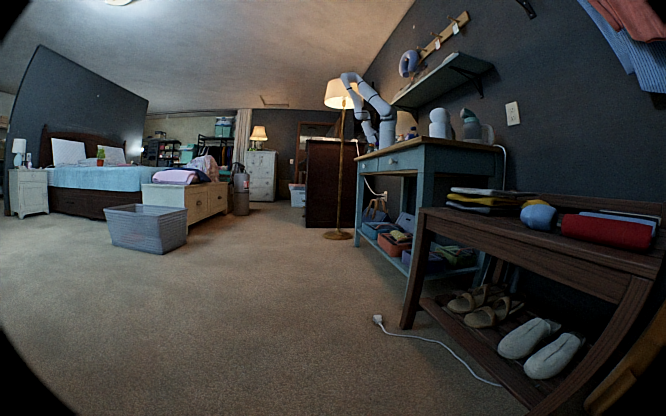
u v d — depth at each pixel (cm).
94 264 72.7
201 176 183.0
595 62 30.7
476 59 76.8
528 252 27.0
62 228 102.9
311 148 223.1
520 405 17.7
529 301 56.9
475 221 40.5
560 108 50.5
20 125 77.4
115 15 95.3
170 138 526.7
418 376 39.1
